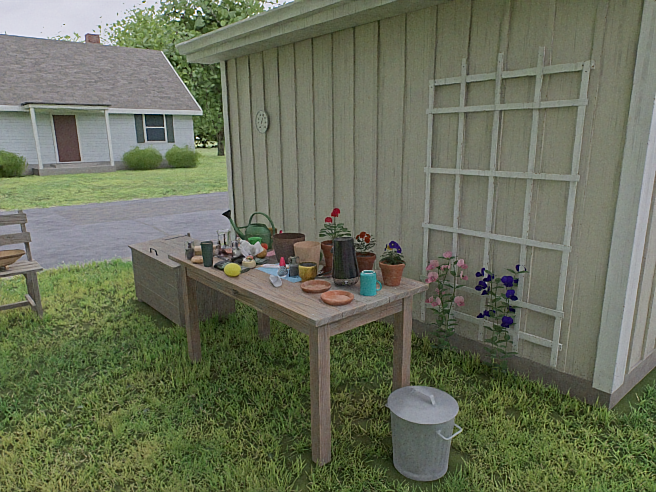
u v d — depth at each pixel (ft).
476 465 6.974
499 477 6.768
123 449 7.456
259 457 7.253
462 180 9.885
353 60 11.644
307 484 6.677
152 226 26.338
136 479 6.816
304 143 13.730
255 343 11.092
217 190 43.056
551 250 8.696
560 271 8.484
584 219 8.167
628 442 7.429
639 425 7.849
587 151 7.898
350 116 12.028
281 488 6.504
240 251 9.076
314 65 12.846
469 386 9.226
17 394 9.135
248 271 8.509
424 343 10.812
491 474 6.820
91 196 39.868
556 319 8.685
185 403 8.745
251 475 6.765
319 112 13.004
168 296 12.267
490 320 9.929
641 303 8.706
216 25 114.637
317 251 8.485
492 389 9.108
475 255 9.950
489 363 9.523
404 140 10.898
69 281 16.383
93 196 40.396
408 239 11.294
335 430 7.896
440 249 10.620
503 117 8.984
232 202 17.393
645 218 7.736
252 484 6.636
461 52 9.433
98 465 7.052
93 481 6.770
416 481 6.709
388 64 10.893
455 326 10.651
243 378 9.516
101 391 9.207
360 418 8.223
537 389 8.979
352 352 10.624
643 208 7.584
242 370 9.943
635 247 7.666
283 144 14.526
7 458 7.120
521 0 8.376
